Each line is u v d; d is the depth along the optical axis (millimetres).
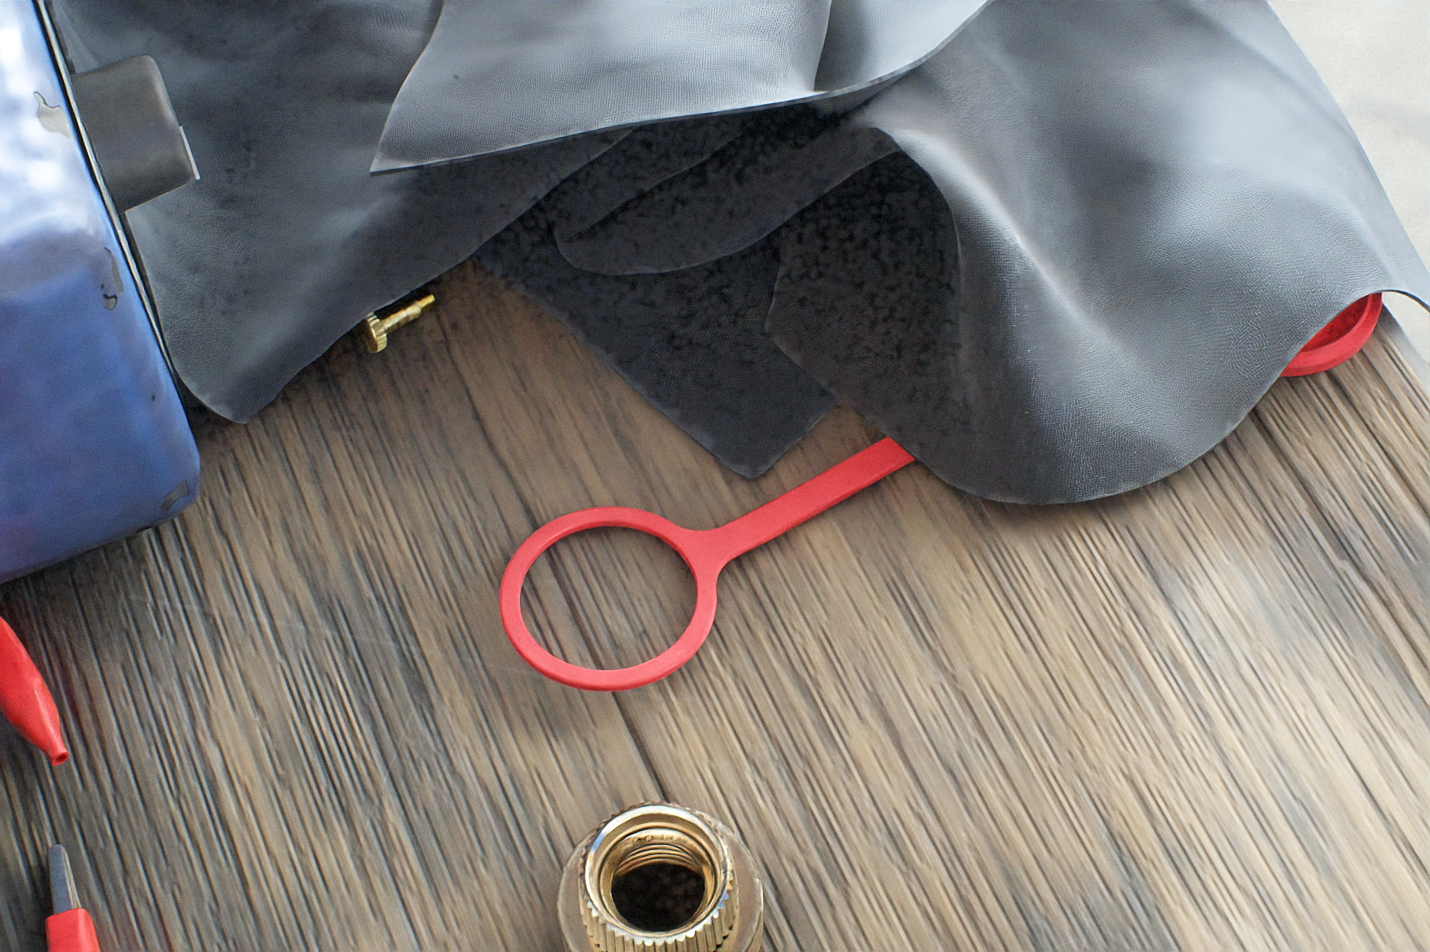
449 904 331
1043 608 356
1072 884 330
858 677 350
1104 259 388
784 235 391
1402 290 376
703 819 313
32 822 339
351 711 348
